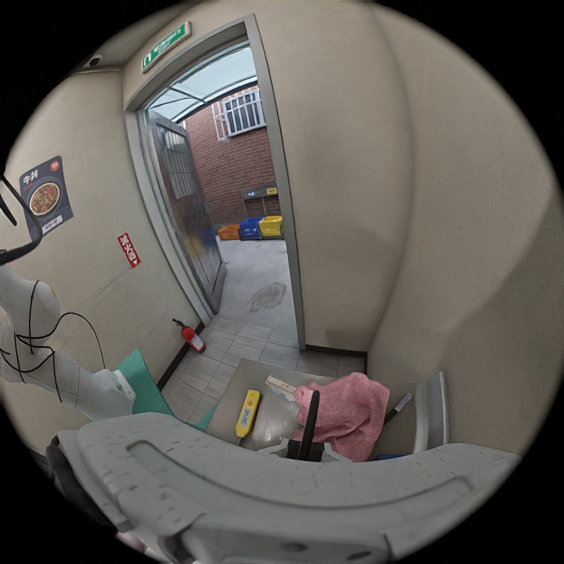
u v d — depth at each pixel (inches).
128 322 33.12
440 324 10.96
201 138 98.02
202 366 48.75
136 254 34.46
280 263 93.37
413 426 7.49
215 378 45.02
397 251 23.21
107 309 27.28
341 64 7.76
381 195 19.17
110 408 7.72
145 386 12.52
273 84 12.50
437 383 8.26
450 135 5.12
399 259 23.84
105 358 25.21
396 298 25.01
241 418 10.74
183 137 48.24
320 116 14.78
